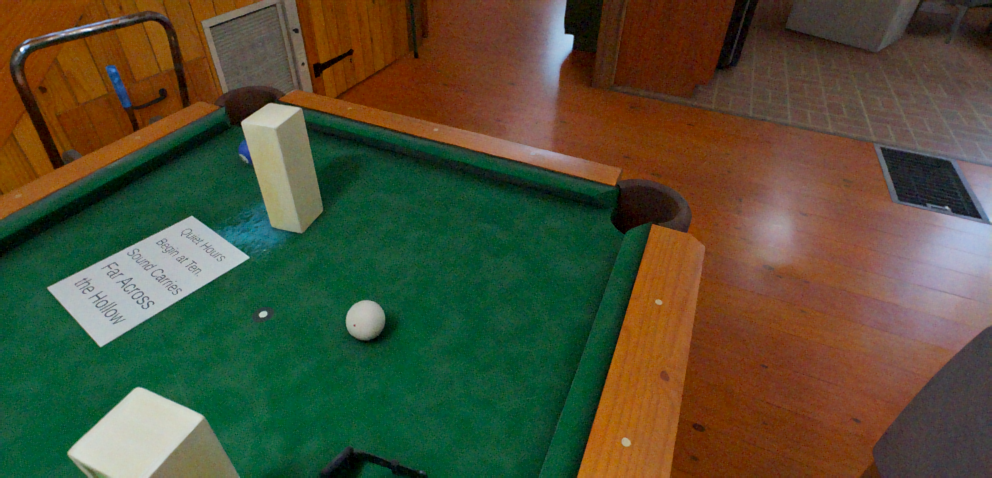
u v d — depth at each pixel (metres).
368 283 0.849
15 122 1.700
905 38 4.457
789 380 1.650
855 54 4.096
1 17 1.597
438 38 4.094
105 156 1.041
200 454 0.431
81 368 0.705
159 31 2.077
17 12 1.631
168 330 0.760
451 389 0.696
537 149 1.116
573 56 3.871
